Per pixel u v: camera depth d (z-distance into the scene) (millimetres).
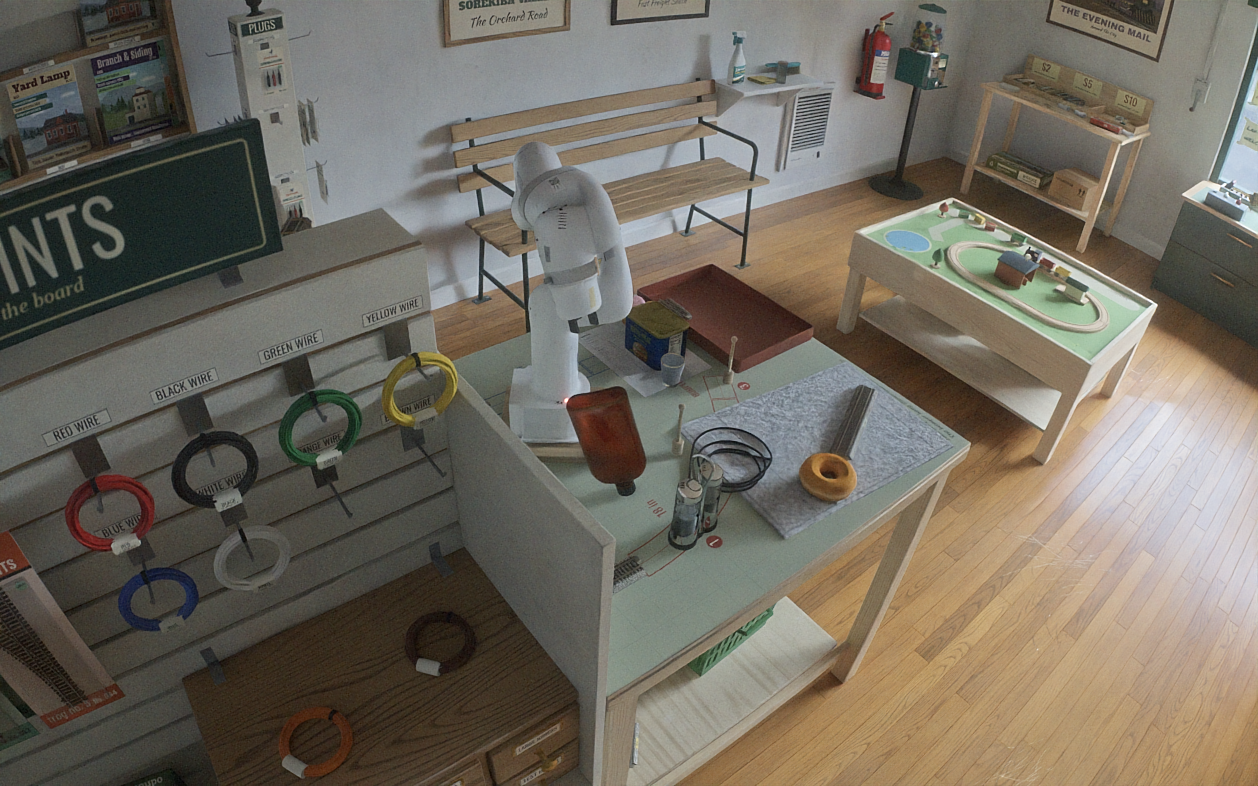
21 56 1726
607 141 3282
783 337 1668
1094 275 2898
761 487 1298
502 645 1053
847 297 3176
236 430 835
